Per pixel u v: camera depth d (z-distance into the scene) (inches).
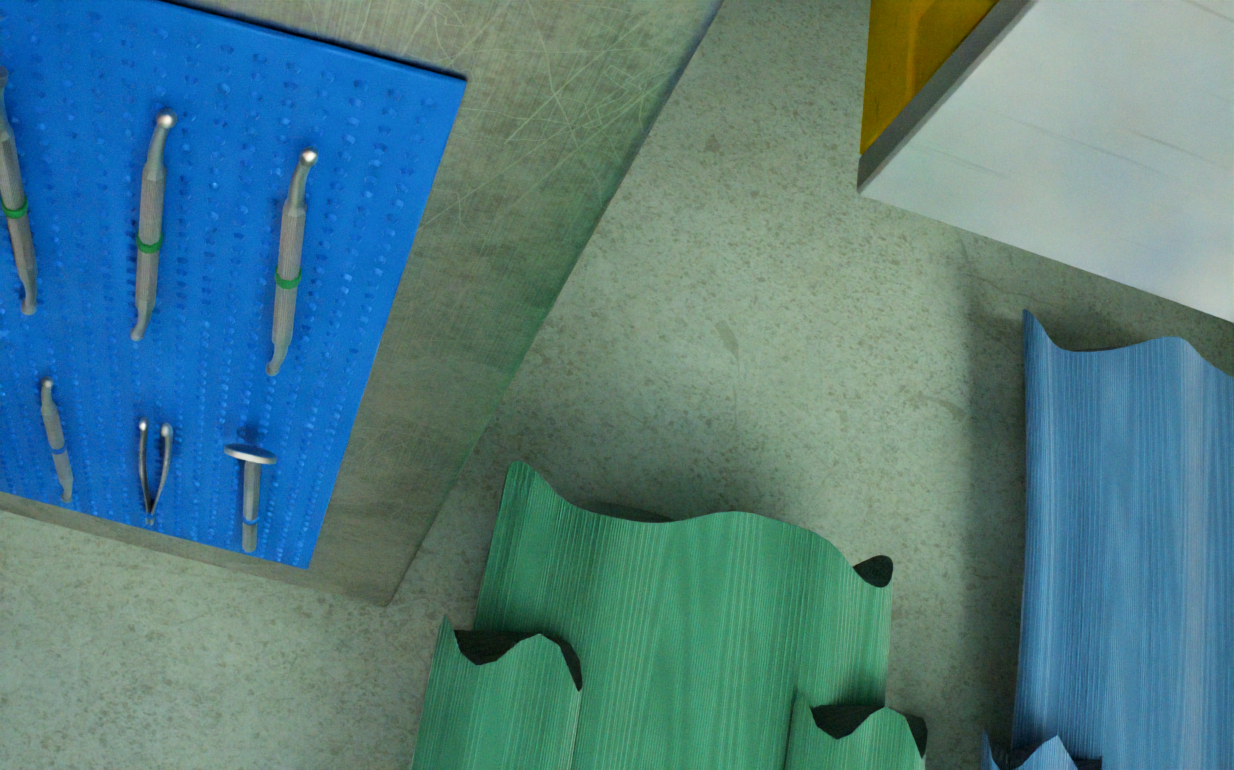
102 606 33.28
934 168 19.63
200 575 34.24
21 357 22.87
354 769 33.57
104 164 17.14
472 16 13.99
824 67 45.20
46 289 20.47
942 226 44.16
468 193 16.88
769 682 34.30
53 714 32.03
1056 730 36.21
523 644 32.24
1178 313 45.64
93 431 25.38
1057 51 17.08
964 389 42.19
